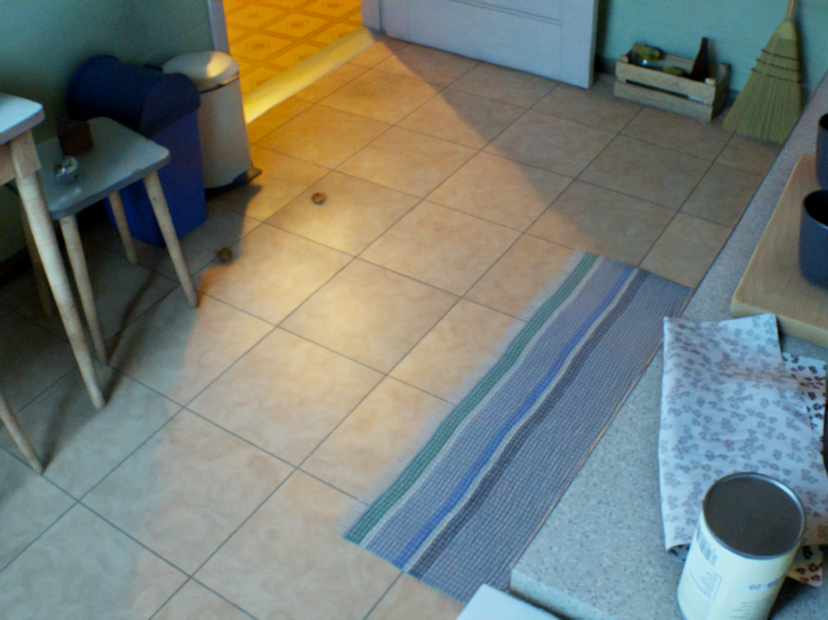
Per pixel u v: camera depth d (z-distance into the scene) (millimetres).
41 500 1864
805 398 818
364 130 3063
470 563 1724
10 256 2462
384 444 1977
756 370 868
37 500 1864
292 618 1643
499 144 2964
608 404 2040
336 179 2824
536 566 715
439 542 1765
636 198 2699
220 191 2775
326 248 2543
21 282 2467
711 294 973
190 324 2306
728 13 2982
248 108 3212
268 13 3941
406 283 2411
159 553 1760
